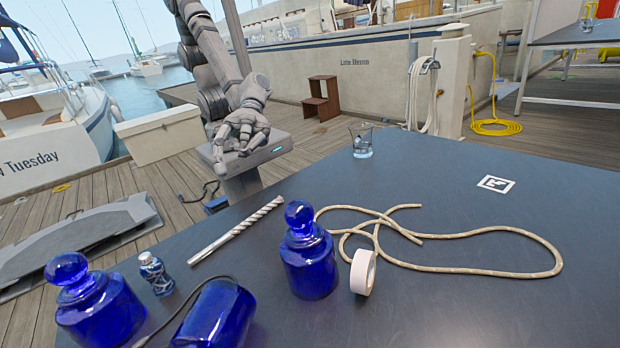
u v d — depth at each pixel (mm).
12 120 5569
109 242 2157
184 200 2584
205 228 789
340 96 4327
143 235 2174
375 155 1026
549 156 2244
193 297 577
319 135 3534
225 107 971
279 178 2667
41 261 1870
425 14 5483
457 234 602
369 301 504
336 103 4042
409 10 5703
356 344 441
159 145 3619
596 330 404
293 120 4311
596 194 654
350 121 3825
